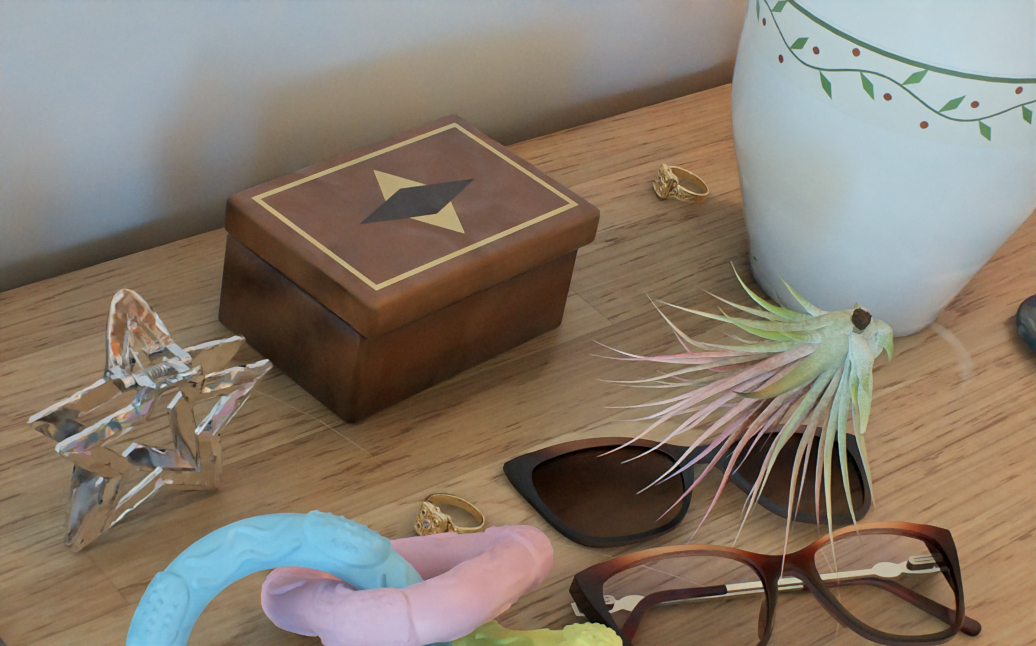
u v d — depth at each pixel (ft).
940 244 2.585
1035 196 2.603
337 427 2.424
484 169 2.572
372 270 2.361
